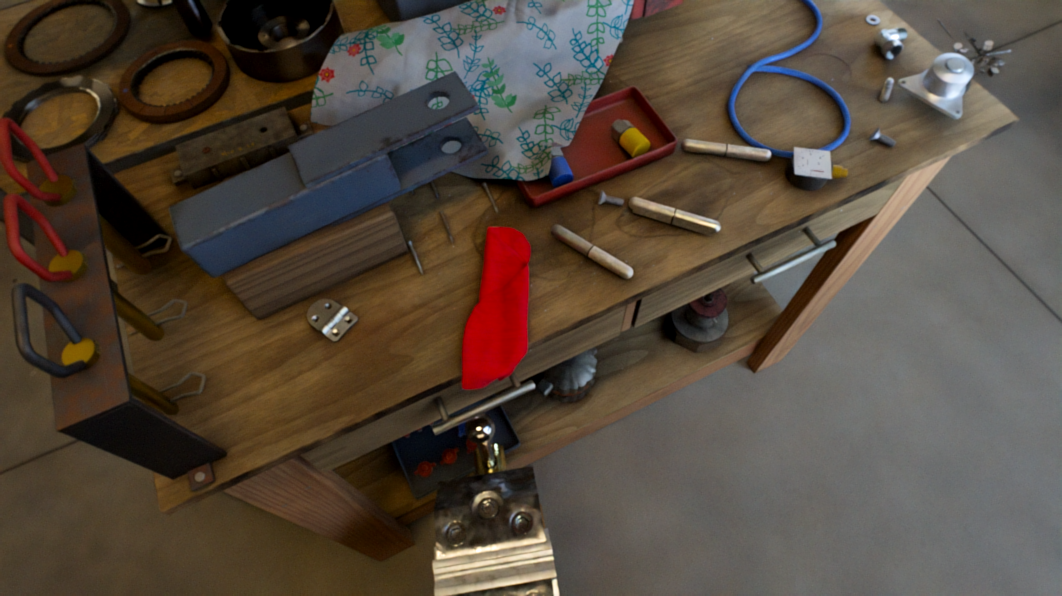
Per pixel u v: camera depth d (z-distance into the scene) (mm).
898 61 928
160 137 906
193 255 638
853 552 1436
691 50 954
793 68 928
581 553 1455
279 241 682
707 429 1585
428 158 732
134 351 742
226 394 712
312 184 642
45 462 1601
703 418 1599
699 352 1514
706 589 1410
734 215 805
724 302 1421
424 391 706
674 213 790
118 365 534
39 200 624
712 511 1490
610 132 876
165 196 853
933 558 1423
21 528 1523
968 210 1875
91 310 561
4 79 977
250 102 933
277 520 1514
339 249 721
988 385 1614
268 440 684
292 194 644
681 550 1451
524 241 793
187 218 642
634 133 833
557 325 739
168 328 755
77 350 534
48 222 569
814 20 977
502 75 881
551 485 1532
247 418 697
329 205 675
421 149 739
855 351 1671
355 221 712
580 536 1473
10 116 921
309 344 738
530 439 1426
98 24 1033
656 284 761
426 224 815
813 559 1432
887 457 1536
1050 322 1692
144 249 805
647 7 941
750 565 1430
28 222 899
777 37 961
